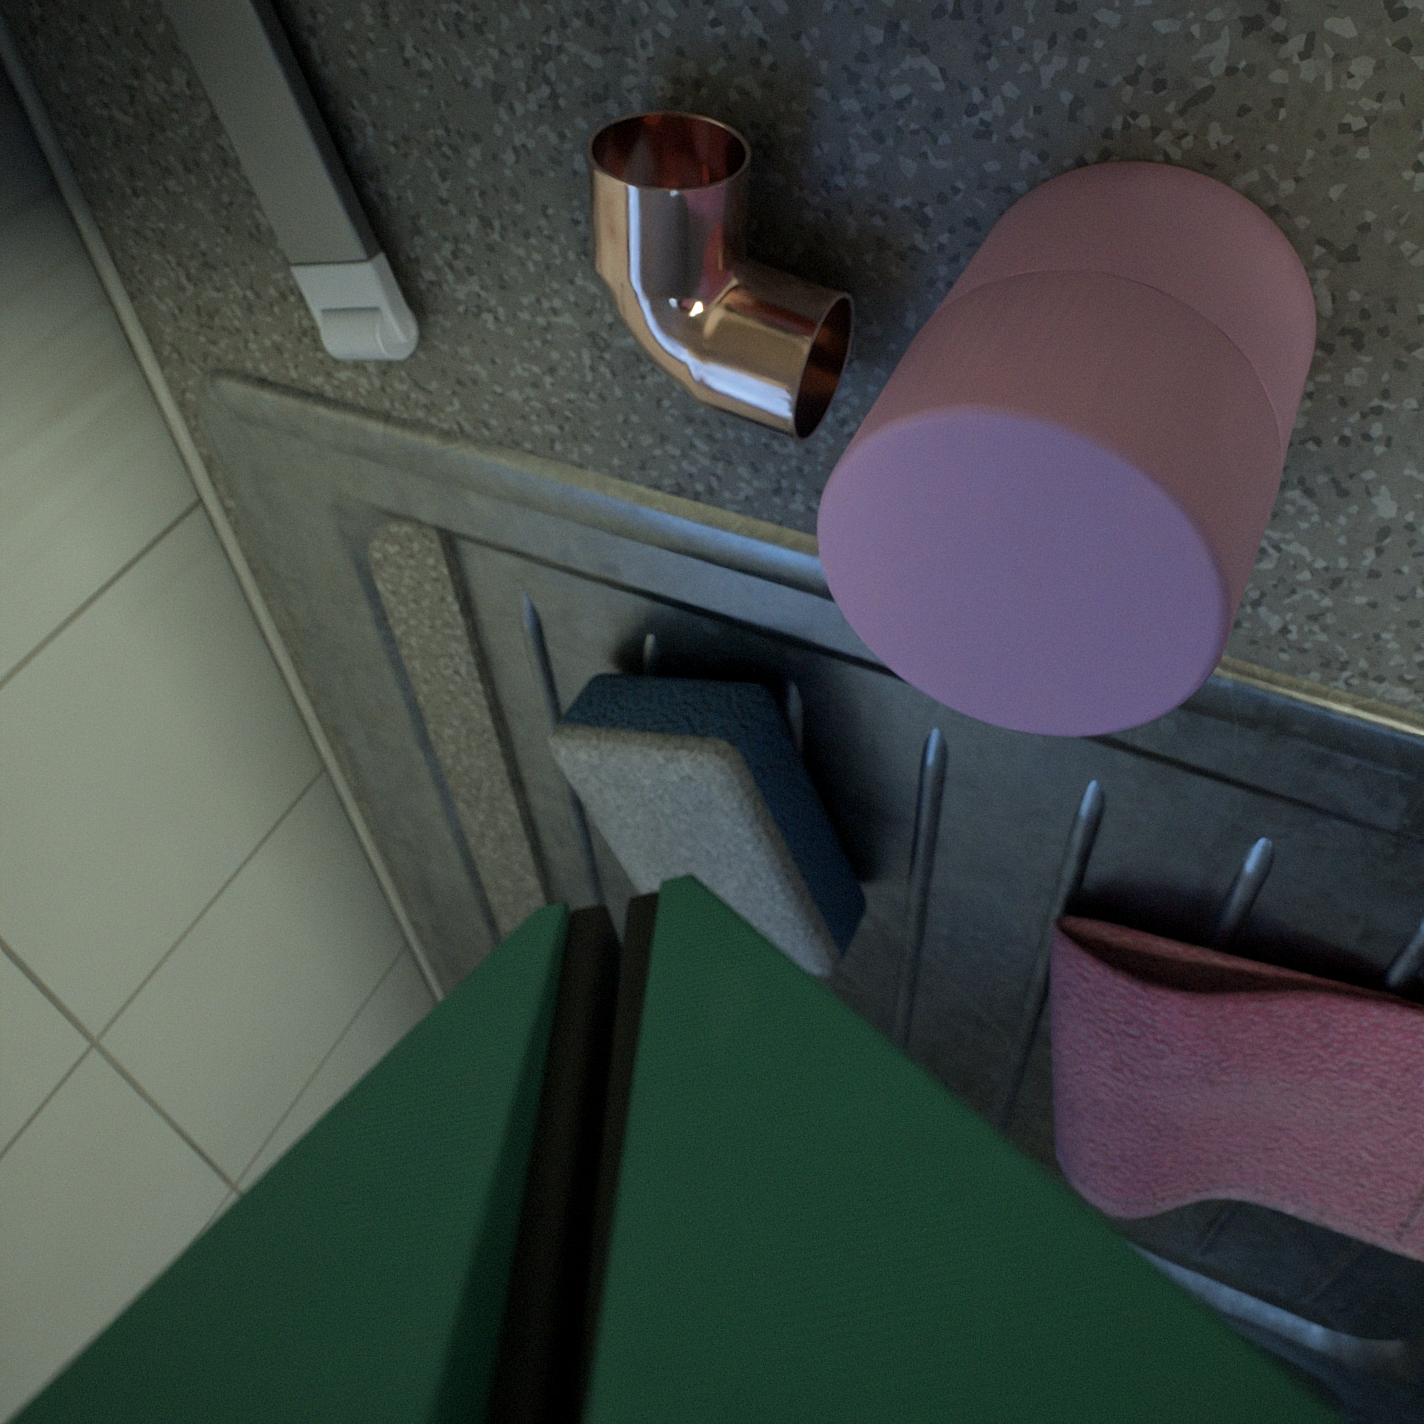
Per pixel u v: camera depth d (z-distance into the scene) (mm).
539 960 60
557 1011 58
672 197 225
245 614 472
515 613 403
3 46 311
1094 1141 426
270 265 330
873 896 428
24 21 306
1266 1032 355
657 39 236
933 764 359
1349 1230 428
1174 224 199
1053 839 363
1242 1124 403
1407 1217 406
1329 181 202
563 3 240
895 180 236
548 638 405
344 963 610
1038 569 187
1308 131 198
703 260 238
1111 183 209
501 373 321
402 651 444
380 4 258
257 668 488
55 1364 501
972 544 189
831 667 352
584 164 264
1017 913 398
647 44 238
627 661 394
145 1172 518
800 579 320
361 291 307
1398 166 196
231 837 504
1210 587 175
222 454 398
